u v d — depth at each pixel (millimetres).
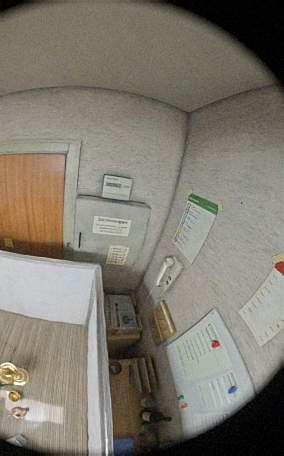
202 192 484
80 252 771
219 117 307
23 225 824
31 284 625
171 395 256
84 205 647
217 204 396
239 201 291
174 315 535
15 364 457
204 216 466
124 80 384
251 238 238
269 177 164
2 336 598
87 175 688
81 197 668
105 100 508
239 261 272
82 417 232
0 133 560
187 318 440
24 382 358
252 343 114
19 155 630
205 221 459
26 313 783
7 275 599
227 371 126
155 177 684
